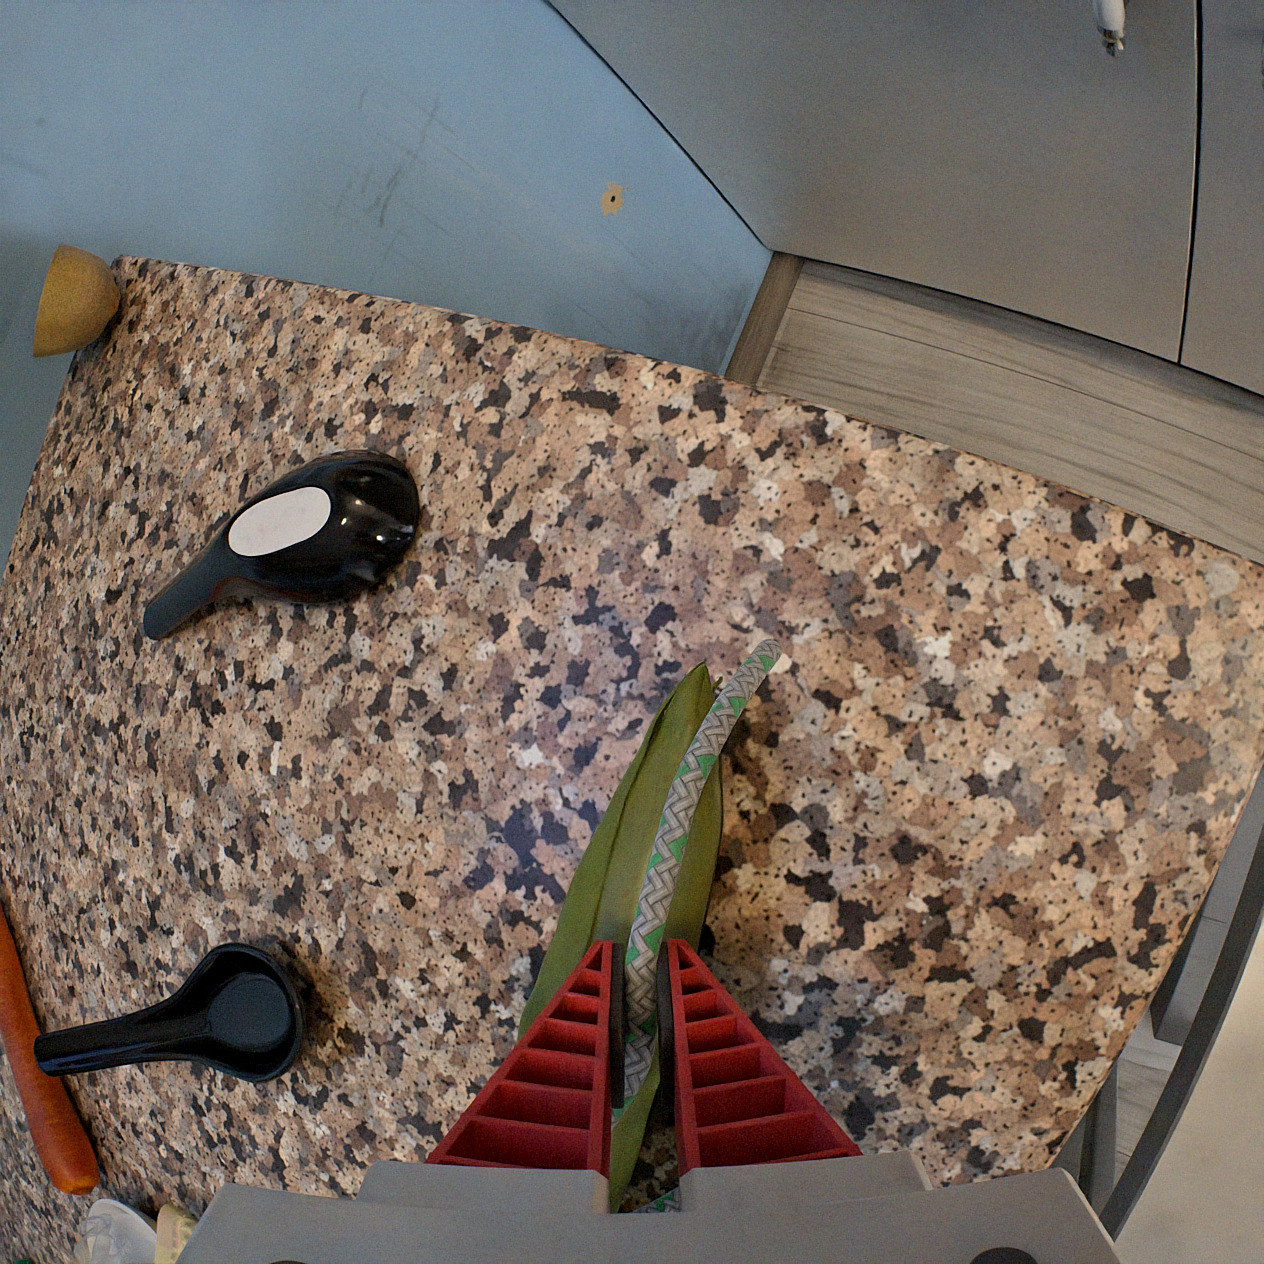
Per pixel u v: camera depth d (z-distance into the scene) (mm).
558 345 259
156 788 324
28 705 381
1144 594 183
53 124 394
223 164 499
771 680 221
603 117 756
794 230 966
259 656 302
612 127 771
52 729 368
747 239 1028
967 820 196
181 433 340
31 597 389
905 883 201
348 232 603
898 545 210
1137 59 425
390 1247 69
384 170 602
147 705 331
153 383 356
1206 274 632
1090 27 419
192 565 298
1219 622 174
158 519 340
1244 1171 215
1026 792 191
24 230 411
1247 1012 225
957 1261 64
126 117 430
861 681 211
